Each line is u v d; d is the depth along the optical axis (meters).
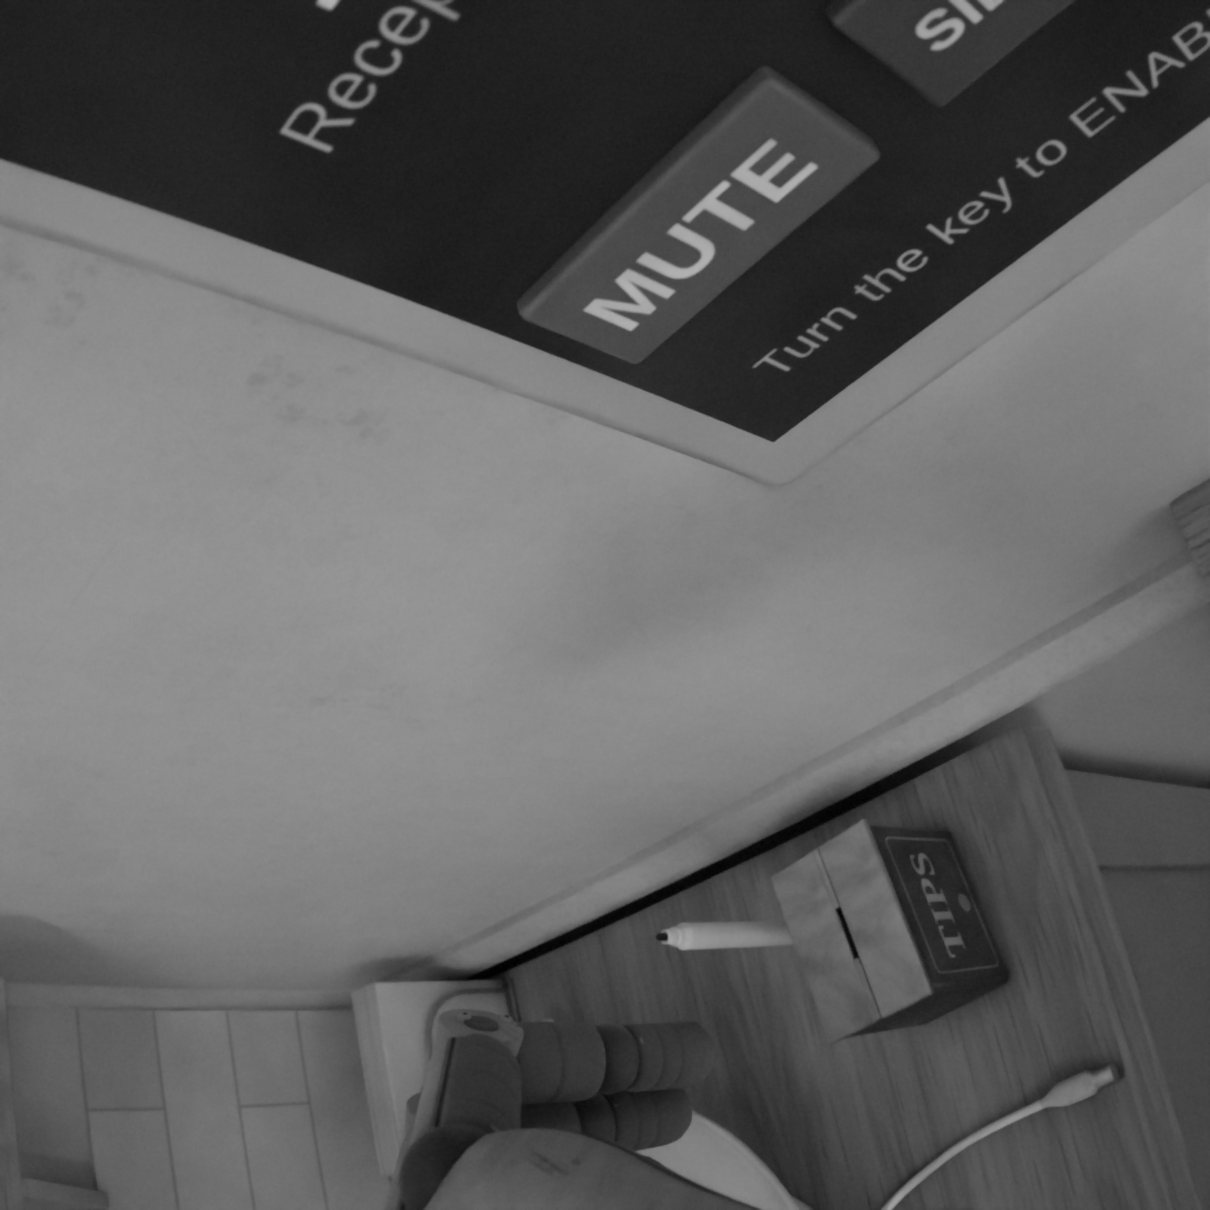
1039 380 0.399
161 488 0.351
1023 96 0.168
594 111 0.157
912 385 0.232
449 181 0.163
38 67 0.129
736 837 0.759
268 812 0.601
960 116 0.170
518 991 0.952
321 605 0.432
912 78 0.157
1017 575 0.537
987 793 0.679
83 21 0.125
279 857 0.666
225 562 0.394
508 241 0.176
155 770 0.529
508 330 0.194
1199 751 0.929
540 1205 0.154
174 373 0.309
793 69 0.157
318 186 0.159
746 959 0.788
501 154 0.161
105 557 0.375
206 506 0.364
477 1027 0.221
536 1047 0.224
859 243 0.192
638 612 0.489
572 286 0.183
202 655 0.445
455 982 0.931
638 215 0.172
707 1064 0.245
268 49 0.137
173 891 0.687
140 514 0.360
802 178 0.171
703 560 0.462
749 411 0.228
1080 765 0.866
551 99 0.154
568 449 0.380
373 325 0.187
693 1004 0.814
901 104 0.166
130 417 0.320
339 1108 0.943
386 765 0.577
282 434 0.342
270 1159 0.878
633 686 0.554
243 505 0.368
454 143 0.157
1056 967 0.624
